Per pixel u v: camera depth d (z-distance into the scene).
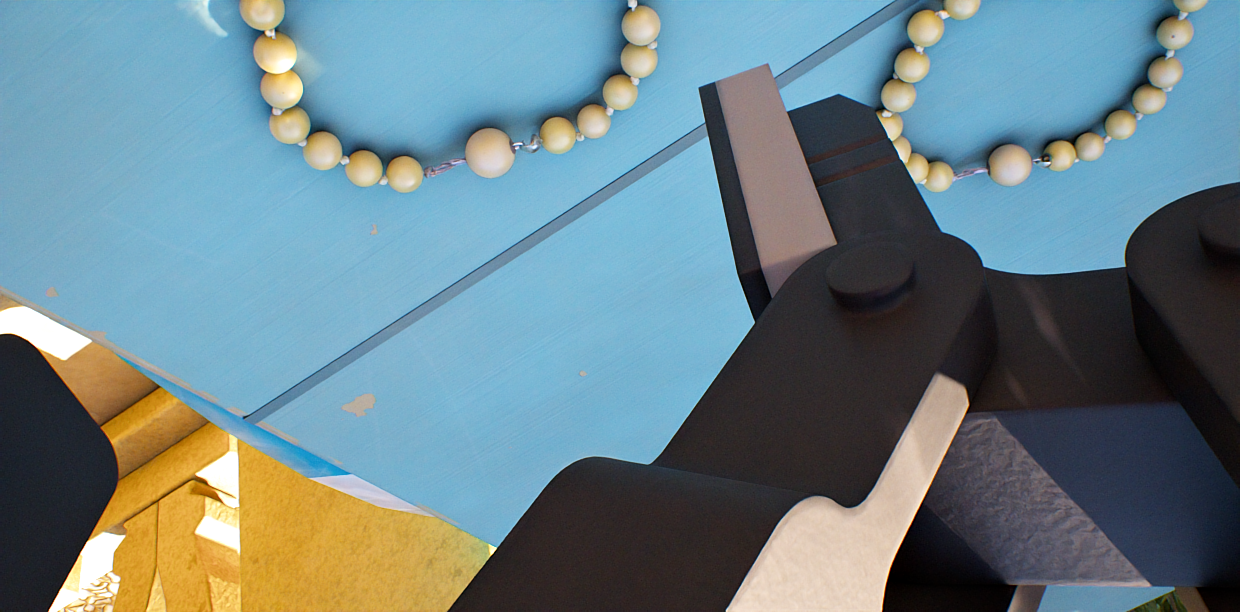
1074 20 0.211
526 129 0.198
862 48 0.203
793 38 0.197
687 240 0.230
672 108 0.203
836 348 0.060
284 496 0.787
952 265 0.062
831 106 0.096
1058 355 0.060
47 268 0.195
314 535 0.752
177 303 0.209
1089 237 0.264
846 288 0.061
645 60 0.185
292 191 0.196
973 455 0.061
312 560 0.741
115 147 0.180
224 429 0.380
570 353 0.249
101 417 1.013
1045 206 0.251
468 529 0.294
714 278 0.241
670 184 0.217
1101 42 0.217
